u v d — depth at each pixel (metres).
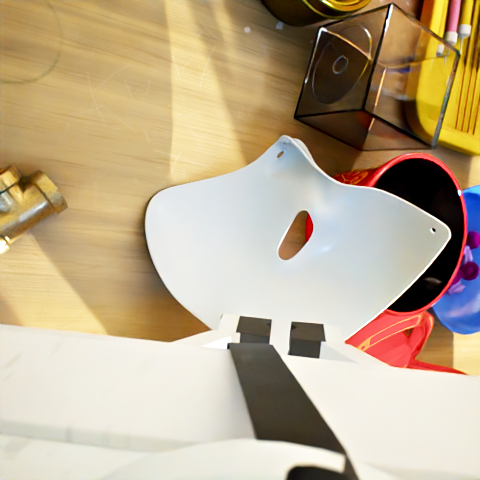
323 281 0.381
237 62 0.402
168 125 0.380
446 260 0.446
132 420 0.087
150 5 0.363
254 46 0.408
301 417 0.071
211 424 0.087
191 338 0.141
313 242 0.382
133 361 0.106
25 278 0.342
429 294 0.436
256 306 0.374
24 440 0.083
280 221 0.385
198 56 0.385
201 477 0.054
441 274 0.444
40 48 0.331
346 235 0.376
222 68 0.396
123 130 0.363
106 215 0.364
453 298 0.549
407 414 0.095
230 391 0.098
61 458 0.080
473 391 0.106
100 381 0.098
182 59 0.379
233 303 0.374
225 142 0.405
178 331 0.403
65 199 0.349
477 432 0.091
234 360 0.102
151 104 0.371
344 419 0.092
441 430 0.091
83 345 0.112
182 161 0.388
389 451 0.084
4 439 0.083
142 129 0.370
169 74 0.376
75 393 0.093
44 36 0.331
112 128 0.359
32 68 0.330
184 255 0.381
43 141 0.338
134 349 0.112
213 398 0.095
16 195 0.310
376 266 0.368
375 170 0.390
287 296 0.379
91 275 0.363
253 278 0.385
